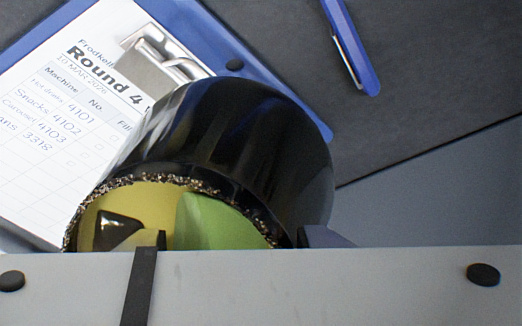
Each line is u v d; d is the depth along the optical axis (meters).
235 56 0.318
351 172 0.387
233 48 0.314
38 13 0.306
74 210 0.421
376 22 0.303
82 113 0.351
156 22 0.303
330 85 0.334
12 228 0.448
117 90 0.337
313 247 0.180
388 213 0.360
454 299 0.122
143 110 0.348
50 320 0.125
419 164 0.364
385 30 0.306
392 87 0.334
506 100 0.338
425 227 0.341
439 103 0.341
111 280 0.136
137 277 0.133
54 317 0.125
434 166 0.357
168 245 0.213
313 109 0.348
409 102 0.341
